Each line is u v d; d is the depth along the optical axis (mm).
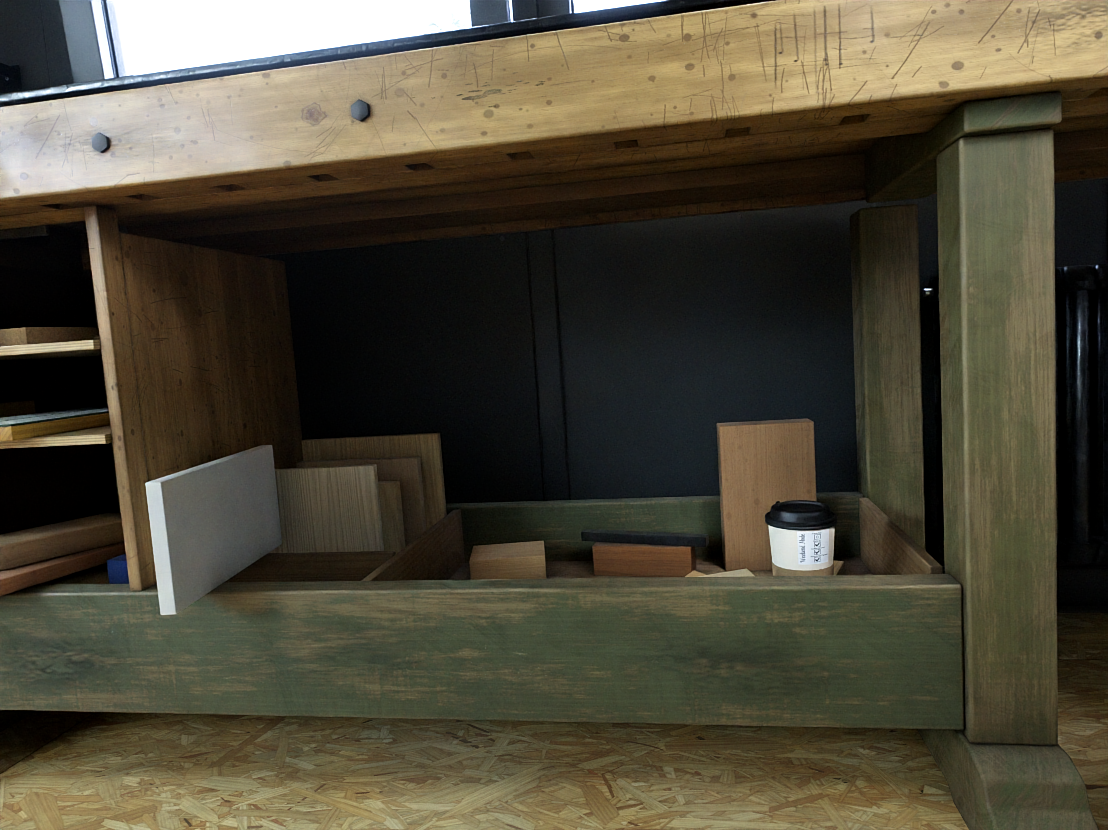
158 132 837
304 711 942
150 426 999
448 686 906
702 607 845
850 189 1282
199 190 897
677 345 1470
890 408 1199
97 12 1514
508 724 1101
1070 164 1190
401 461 1279
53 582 1106
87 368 1393
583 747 1026
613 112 754
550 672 883
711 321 1455
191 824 912
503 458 1551
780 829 832
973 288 757
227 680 955
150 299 1011
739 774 940
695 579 871
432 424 1569
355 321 1574
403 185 939
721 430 1191
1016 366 758
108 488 1428
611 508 1305
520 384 1529
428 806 917
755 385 1453
